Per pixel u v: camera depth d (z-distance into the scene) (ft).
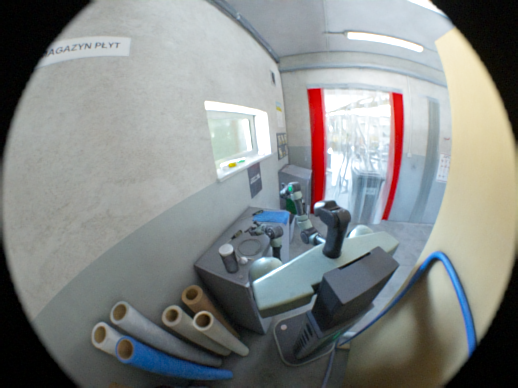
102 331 0.676
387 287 4.052
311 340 1.268
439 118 3.552
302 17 2.612
